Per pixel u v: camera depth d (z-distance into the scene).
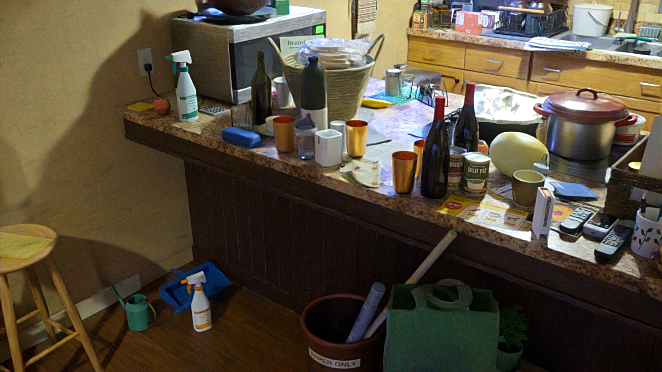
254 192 2.695
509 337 1.846
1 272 2.002
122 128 2.651
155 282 3.012
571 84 3.650
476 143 1.847
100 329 2.680
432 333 1.648
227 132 2.178
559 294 1.558
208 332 2.657
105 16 2.450
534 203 1.694
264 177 2.164
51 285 2.583
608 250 1.456
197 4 2.787
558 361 1.979
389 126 2.343
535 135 2.228
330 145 1.957
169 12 2.681
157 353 2.534
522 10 3.828
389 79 2.675
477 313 1.630
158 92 2.748
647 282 1.379
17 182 2.348
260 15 2.565
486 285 2.061
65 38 2.345
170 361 2.489
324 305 2.228
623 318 1.469
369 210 1.893
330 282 2.571
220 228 2.958
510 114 2.202
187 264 3.162
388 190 1.817
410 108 2.548
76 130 2.484
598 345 1.868
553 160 2.010
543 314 1.956
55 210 2.505
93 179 2.606
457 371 1.658
